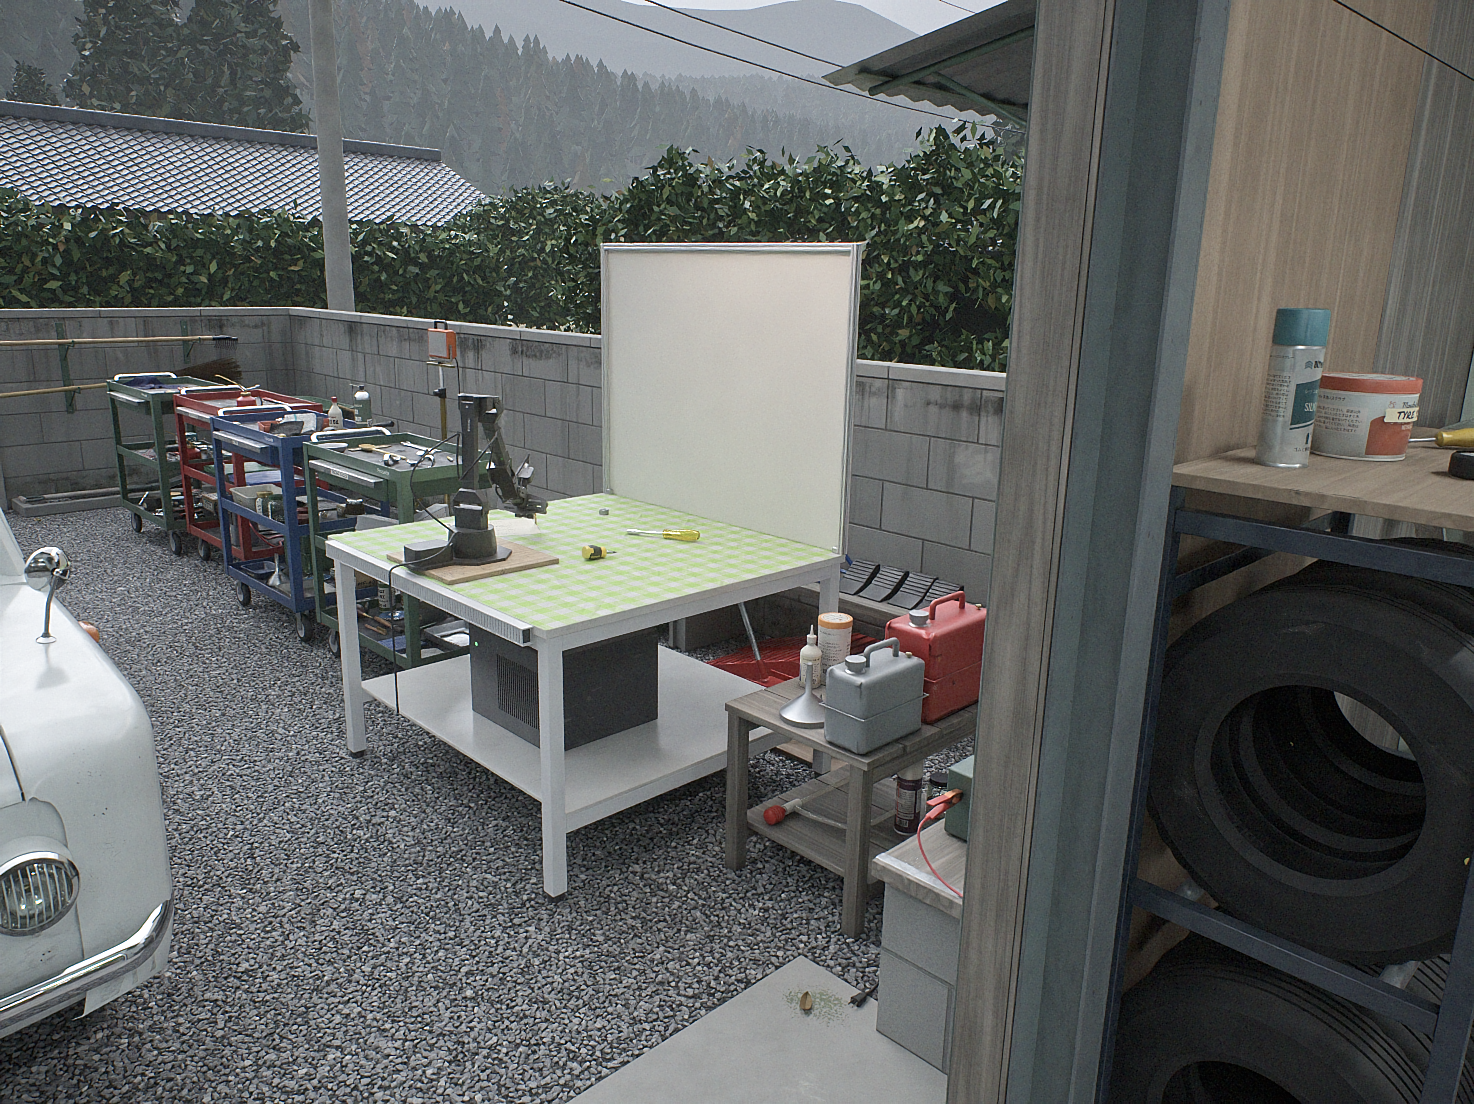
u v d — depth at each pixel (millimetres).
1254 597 1416
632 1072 2095
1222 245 1502
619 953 2469
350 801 3132
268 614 4765
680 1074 2093
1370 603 1315
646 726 3117
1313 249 1755
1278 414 1405
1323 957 1353
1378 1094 1372
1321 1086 1414
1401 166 1993
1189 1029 1538
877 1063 2134
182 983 2333
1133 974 1814
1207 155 1188
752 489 3406
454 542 2932
